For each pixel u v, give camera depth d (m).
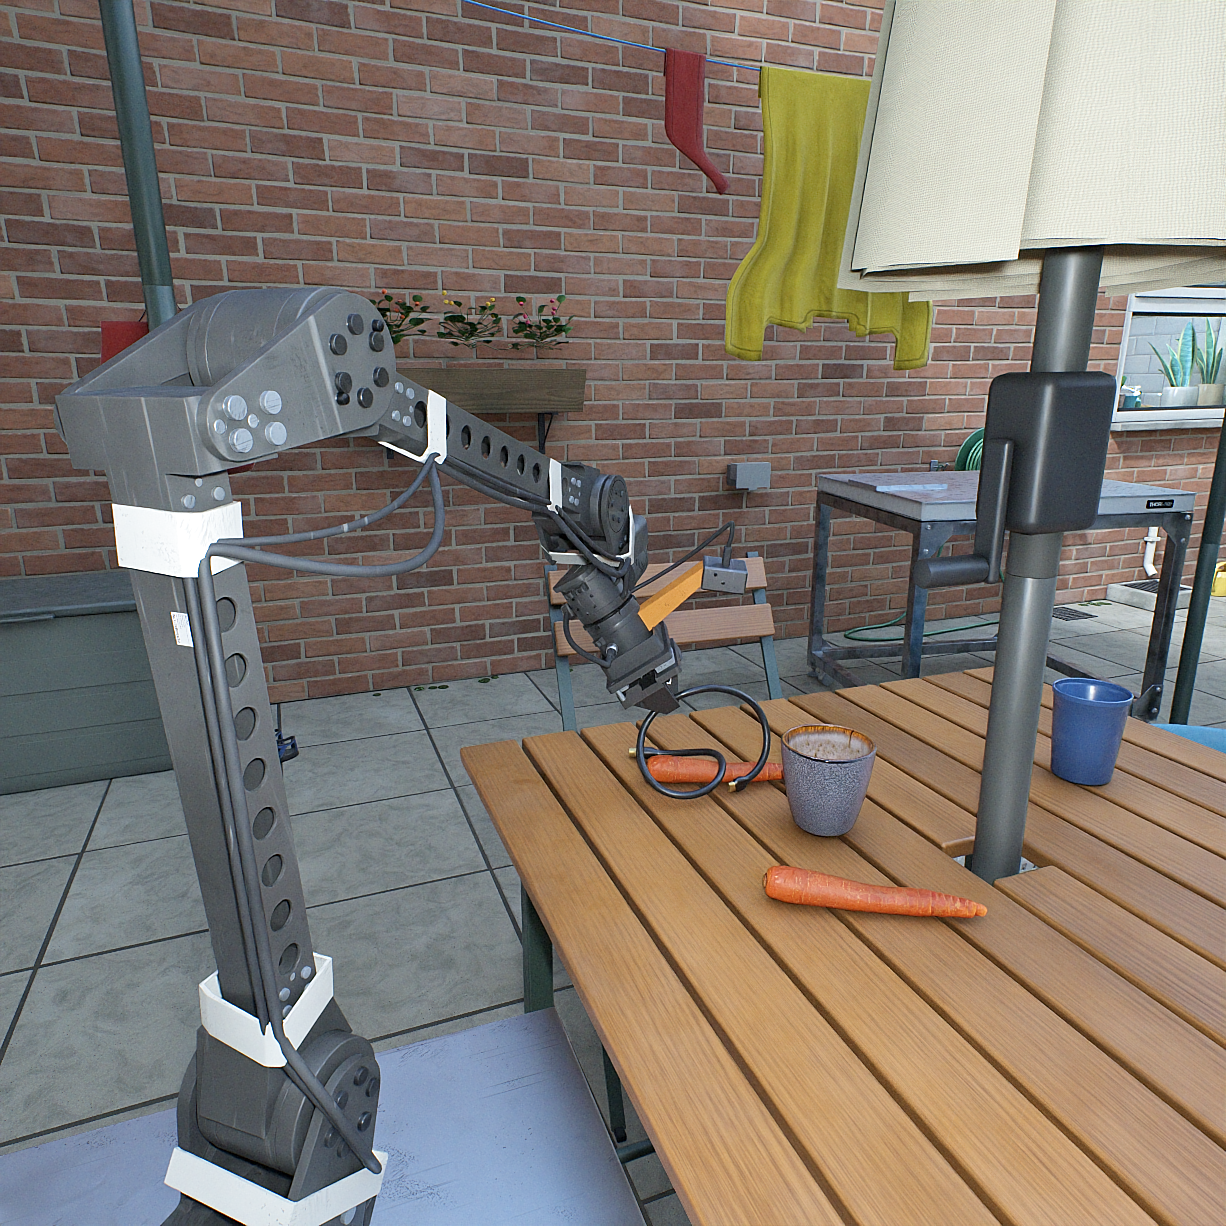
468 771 0.943
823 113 1.854
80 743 2.484
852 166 1.898
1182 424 4.364
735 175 3.283
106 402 0.348
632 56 3.043
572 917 0.673
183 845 2.181
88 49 2.507
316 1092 0.436
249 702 0.403
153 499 0.356
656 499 3.479
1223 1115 0.500
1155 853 0.767
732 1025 0.562
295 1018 0.441
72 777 2.500
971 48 0.526
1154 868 0.750
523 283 3.089
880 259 0.597
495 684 3.308
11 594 2.494
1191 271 0.712
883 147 0.602
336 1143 0.456
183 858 2.123
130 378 0.388
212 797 0.403
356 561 3.108
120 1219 0.575
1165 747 0.984
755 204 3.336
